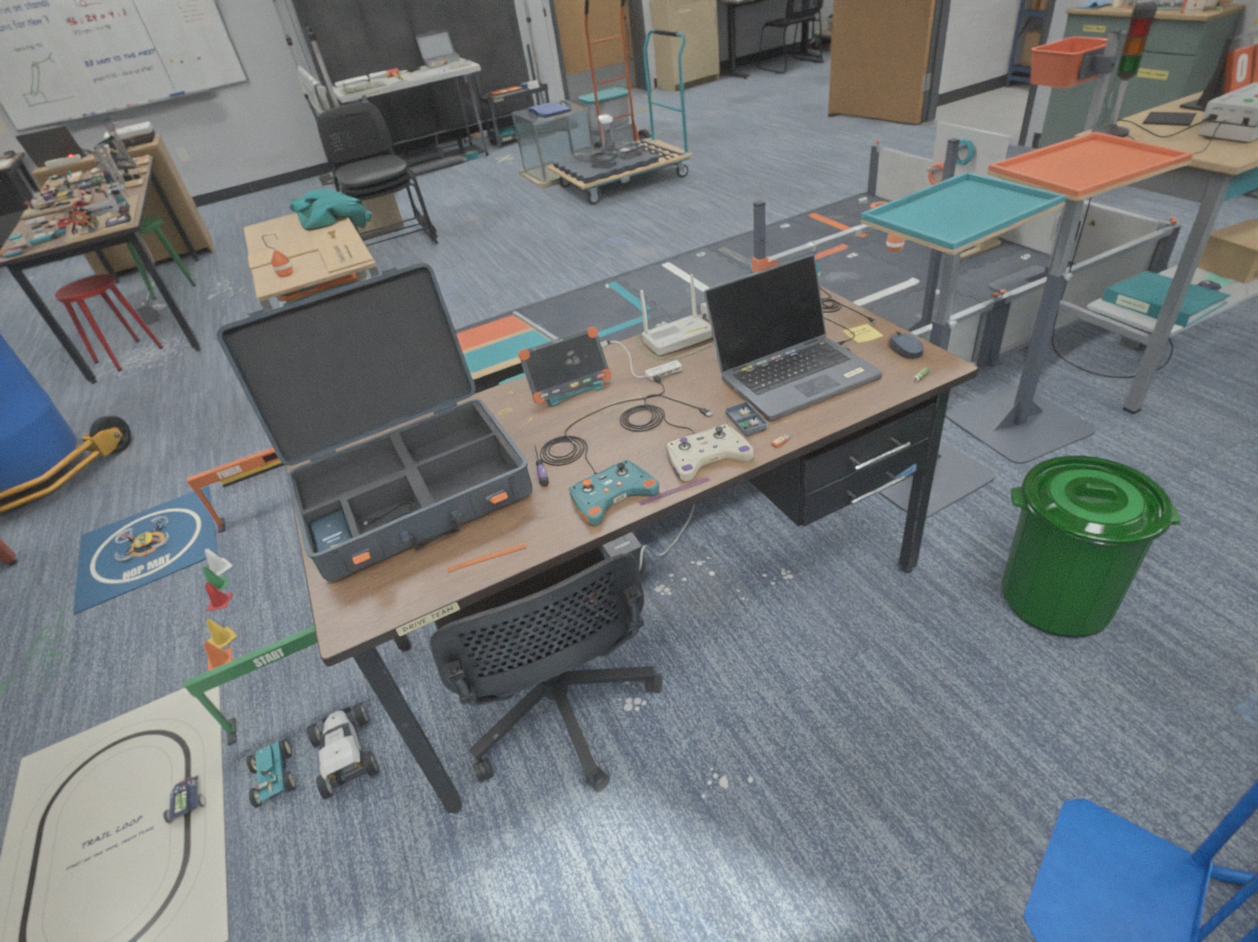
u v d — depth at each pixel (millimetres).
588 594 1380
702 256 4216
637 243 4528
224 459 3215
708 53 7555
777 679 1976
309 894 1696
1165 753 1686
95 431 3255
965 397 2848
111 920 1707
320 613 1384
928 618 2065
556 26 7119
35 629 2523
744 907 1553
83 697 2254
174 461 3258
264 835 1824
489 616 1271
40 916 1737
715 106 6935
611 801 1773
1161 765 1667
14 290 5435
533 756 1894
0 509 3017
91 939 1679
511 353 3301
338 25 6129
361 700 2106
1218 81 2376
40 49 5573
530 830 1744
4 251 3632
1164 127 2369
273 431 1609
